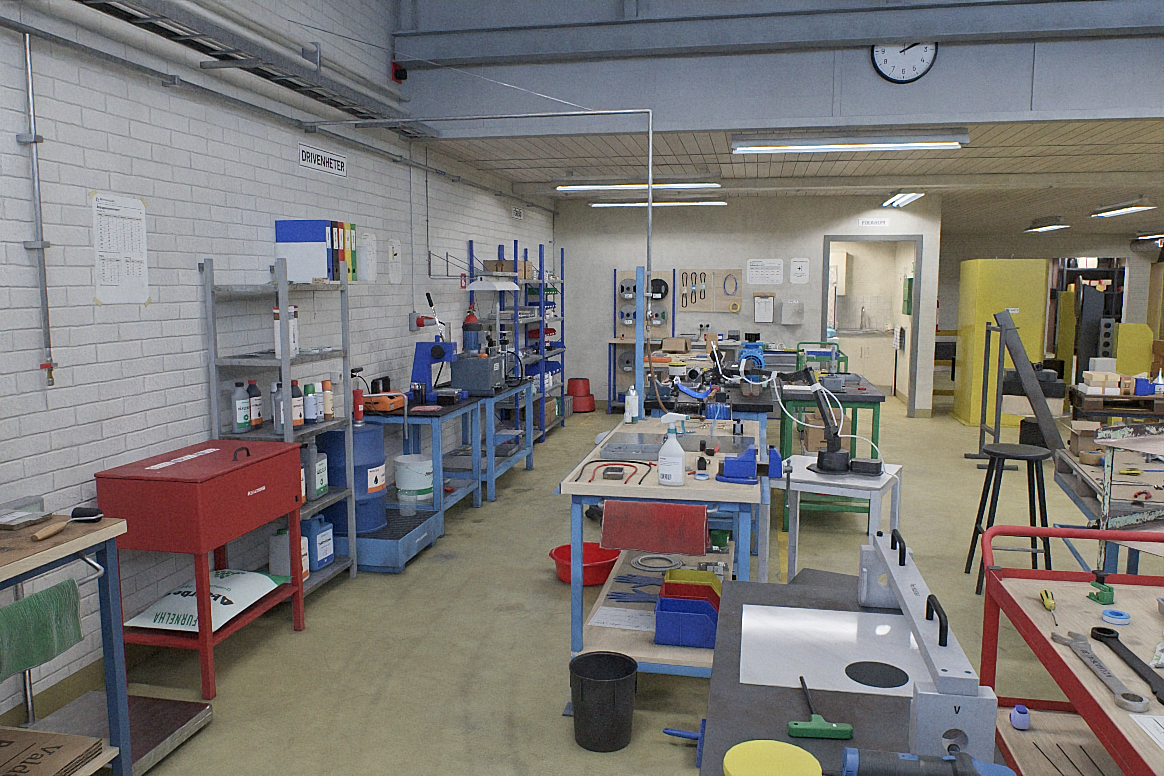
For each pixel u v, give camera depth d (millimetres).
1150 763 1301
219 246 4193
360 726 3170
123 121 3532
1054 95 5419
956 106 5534
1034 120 5448
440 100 6167
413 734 3115
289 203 4812
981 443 8016
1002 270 9663
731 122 5793
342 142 5404
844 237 10405
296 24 4830
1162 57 5279
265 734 3110
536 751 3004
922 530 5700
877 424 5504
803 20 5495
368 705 3329
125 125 3544
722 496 3040
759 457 3613
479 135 6127
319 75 4480
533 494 6668
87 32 3327
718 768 1439
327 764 2917
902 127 5835
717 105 5813
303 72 4322
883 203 9691
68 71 3241
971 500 6488
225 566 4104
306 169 4983
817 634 1985
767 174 8393
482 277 6704
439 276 7120
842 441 7544
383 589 4594
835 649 1903
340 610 4297
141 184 3648
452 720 3216
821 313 10572
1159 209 12077
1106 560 3585
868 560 2145
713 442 3941
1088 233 17891
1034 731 2048
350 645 3881
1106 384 7496
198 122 4009
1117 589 2049
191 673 3594
